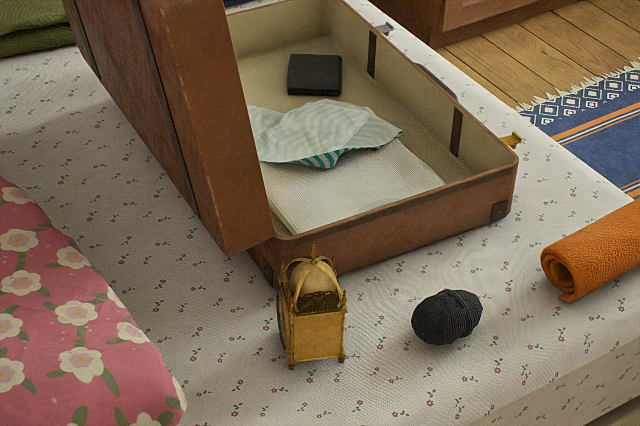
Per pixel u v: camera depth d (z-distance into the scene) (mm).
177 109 1362
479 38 3292
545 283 1615
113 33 1523
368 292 1597
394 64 1911
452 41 3262
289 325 1432
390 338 1527
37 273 1327
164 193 1757
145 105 1541
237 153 1382
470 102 1971
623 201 1763
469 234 1694
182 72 1274
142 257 1642
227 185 1405
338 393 1449
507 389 1489
